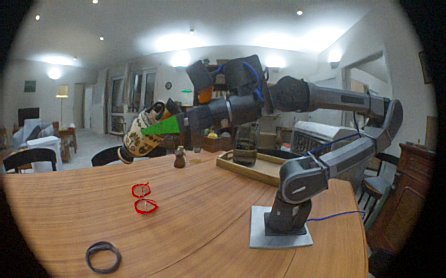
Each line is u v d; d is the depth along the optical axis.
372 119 0.171
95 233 0.145
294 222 0.214
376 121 0.152
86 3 0.749
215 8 1.631
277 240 0.196
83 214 0.174
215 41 2.854
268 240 0.200
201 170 0.570
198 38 2.717
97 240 0.132
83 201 0.215
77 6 0.681
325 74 2.051
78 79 3.202
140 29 2.057
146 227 0.221
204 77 0.213
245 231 0.243
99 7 0.996
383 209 0.338
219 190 0.421
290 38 2.182
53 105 2.253
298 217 0.211
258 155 0.722
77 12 0.802
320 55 2.353
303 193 0.187
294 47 2.513
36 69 1.177
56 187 0.194
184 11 1.692
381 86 1.943
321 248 0.146
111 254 0.119
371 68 1.753
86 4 0.769
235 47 2.965
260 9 1.523
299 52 2.631
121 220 0.216
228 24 2.095
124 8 1.279
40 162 0.352
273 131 3.003
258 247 0.188
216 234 0.234
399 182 0.258
